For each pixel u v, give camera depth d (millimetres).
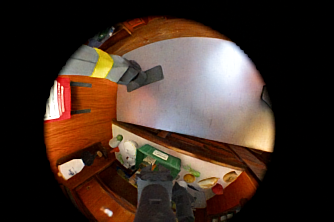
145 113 310
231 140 196
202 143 411
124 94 329
